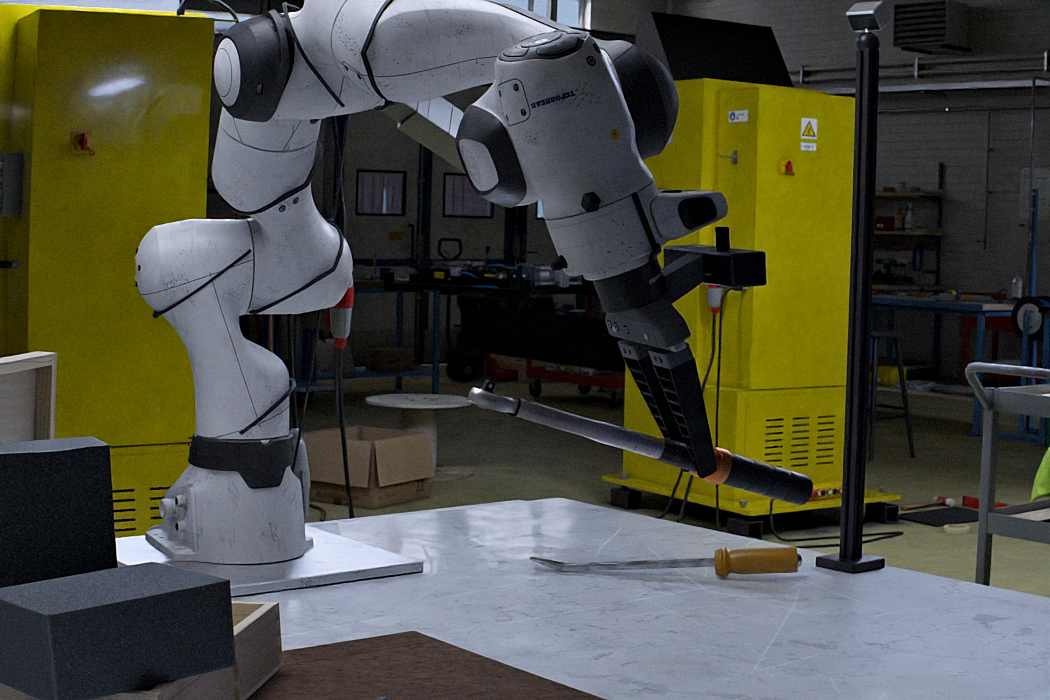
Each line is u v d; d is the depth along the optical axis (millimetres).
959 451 9789
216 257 1709
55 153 4337
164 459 4638
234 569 1712
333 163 13864
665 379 1227
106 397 4511
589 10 15698
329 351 13315
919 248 13991
